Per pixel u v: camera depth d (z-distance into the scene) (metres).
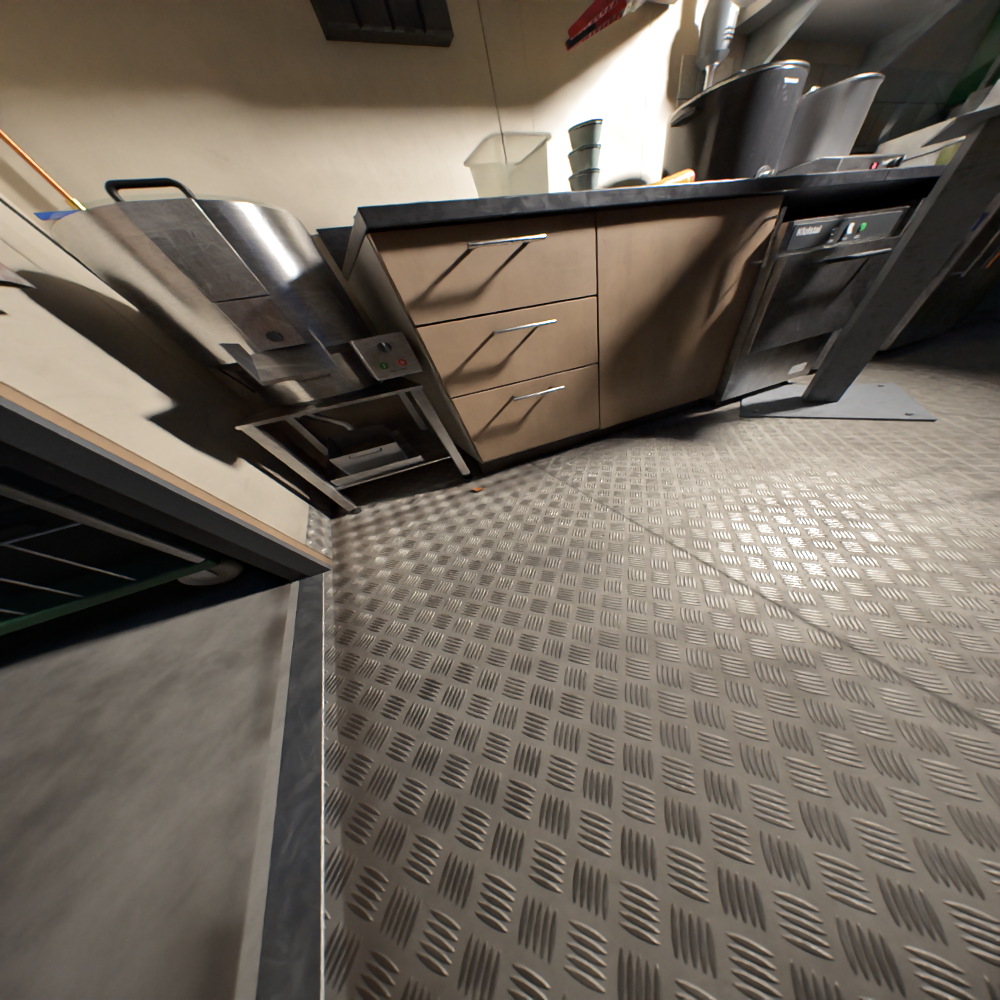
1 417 0.361
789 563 0.590
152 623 0.713
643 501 0.832
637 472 0.968
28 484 0.603
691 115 0.802
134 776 0.445
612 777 0.367
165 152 0.671
